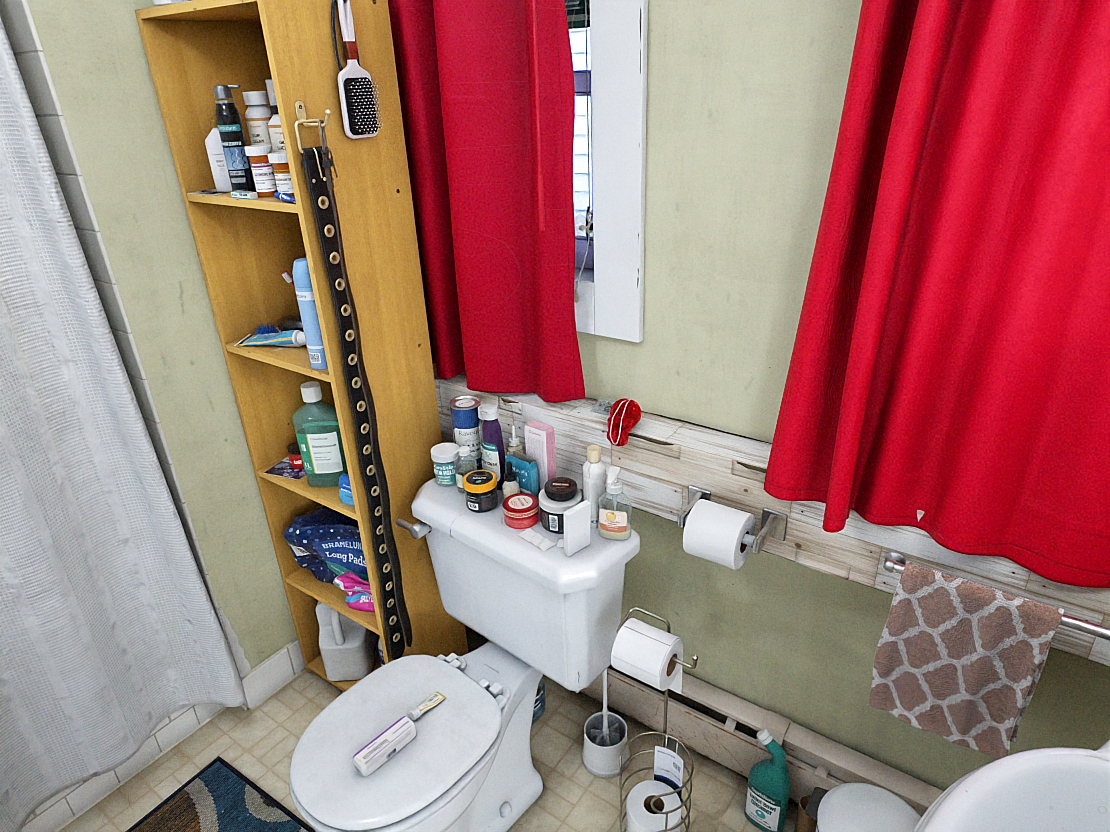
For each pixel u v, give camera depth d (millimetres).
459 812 1356
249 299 1697
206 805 1735
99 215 1429
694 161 1288
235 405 1769
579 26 1320
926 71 921
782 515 1338
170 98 1454
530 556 1387
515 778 1663
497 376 1632
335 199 1309
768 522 1340
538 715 1930
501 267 1522
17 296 1408
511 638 1578
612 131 1337
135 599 1724
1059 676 1256
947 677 1183
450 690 1504
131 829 1686
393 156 1453
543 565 1365
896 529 1223
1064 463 1029
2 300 1385
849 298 1138
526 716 1644
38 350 1457
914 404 1100
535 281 1518
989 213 990
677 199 1334
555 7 1238
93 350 1490
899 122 953
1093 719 1249
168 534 1660
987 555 1128
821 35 1096
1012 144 952
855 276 1125
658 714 1825
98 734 1684
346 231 1400
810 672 1573
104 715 1681
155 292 1551
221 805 1733
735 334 1370
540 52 1273
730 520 1305
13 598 1488
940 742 1447
